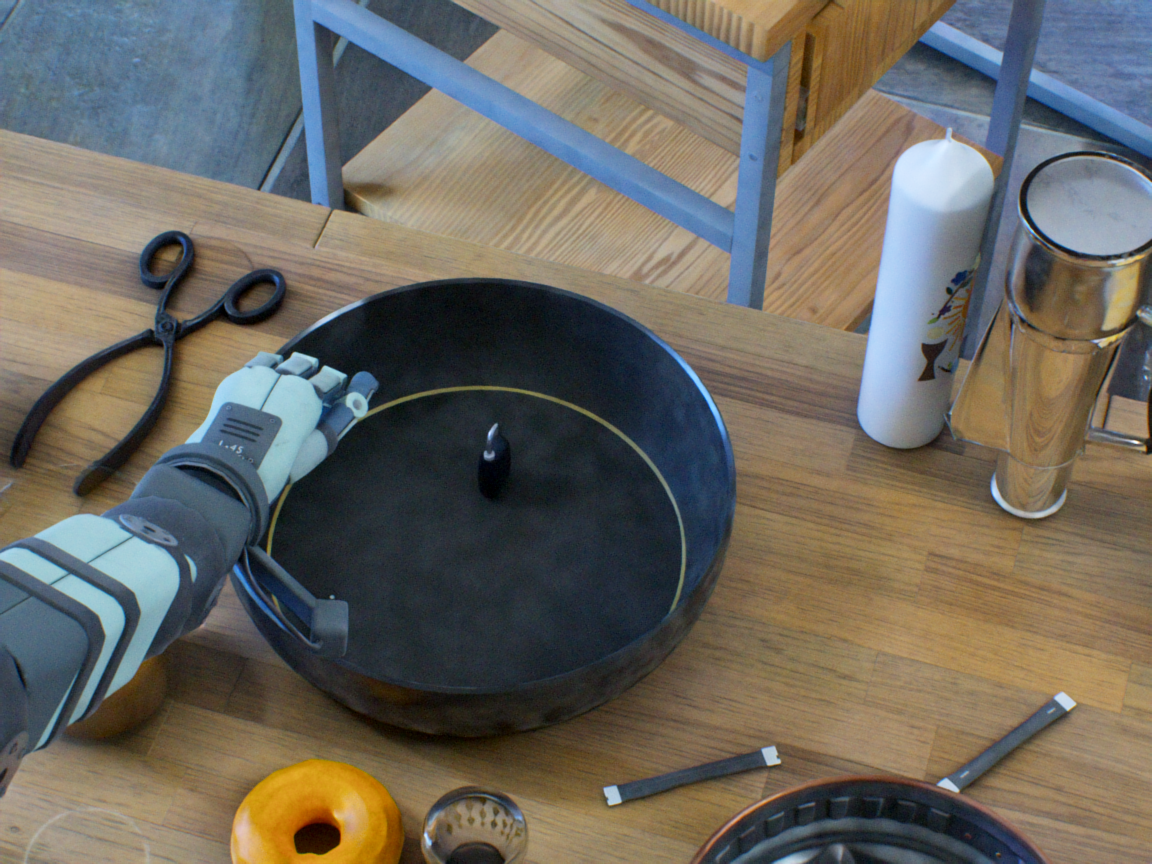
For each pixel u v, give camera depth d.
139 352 1.814
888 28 2.103
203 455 1.305
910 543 1.717
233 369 1.805
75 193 1.908
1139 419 1.784
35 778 1.601
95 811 1.587
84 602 1.073
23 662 0.996
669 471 1.736
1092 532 1.724
